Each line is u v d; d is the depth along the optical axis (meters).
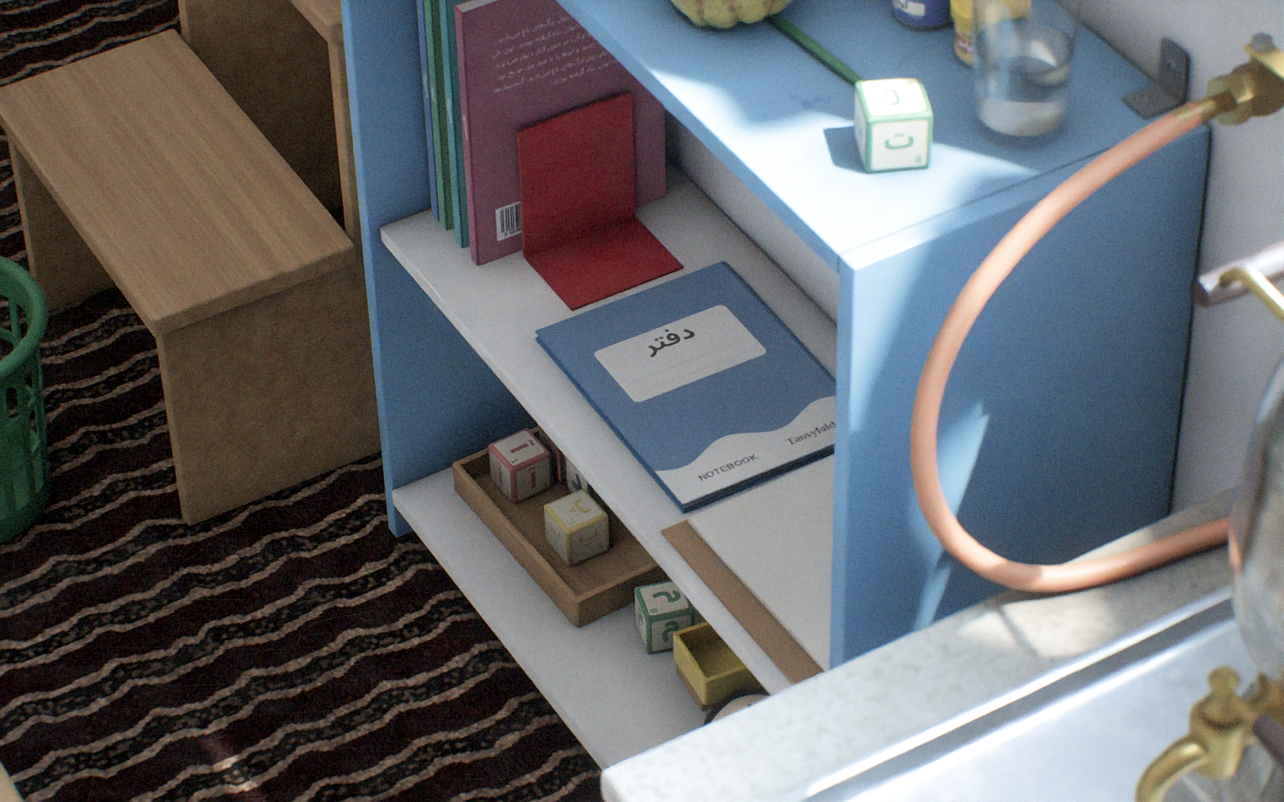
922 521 2.012
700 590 2.257
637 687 2.570
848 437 1.931
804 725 1.758
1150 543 1.841
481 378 2.734
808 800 1.697
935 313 1.907
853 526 1.979
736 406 2.390
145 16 3.408
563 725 2.618
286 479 2.834
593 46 2.470
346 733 2.615
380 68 2.489
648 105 2.534
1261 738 1.445
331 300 2.744
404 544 2.783
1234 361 2.018
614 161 2.533
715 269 2.512
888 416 1.938
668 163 2.633
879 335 1.892
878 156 1.906
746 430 2.369
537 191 2.509
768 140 1.943
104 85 2.894
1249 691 1.657
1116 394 2.043
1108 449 2.071
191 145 2.821
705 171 2.588
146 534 2.799
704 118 1.961
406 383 2.692
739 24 2.037
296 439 2.813
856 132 1.930
